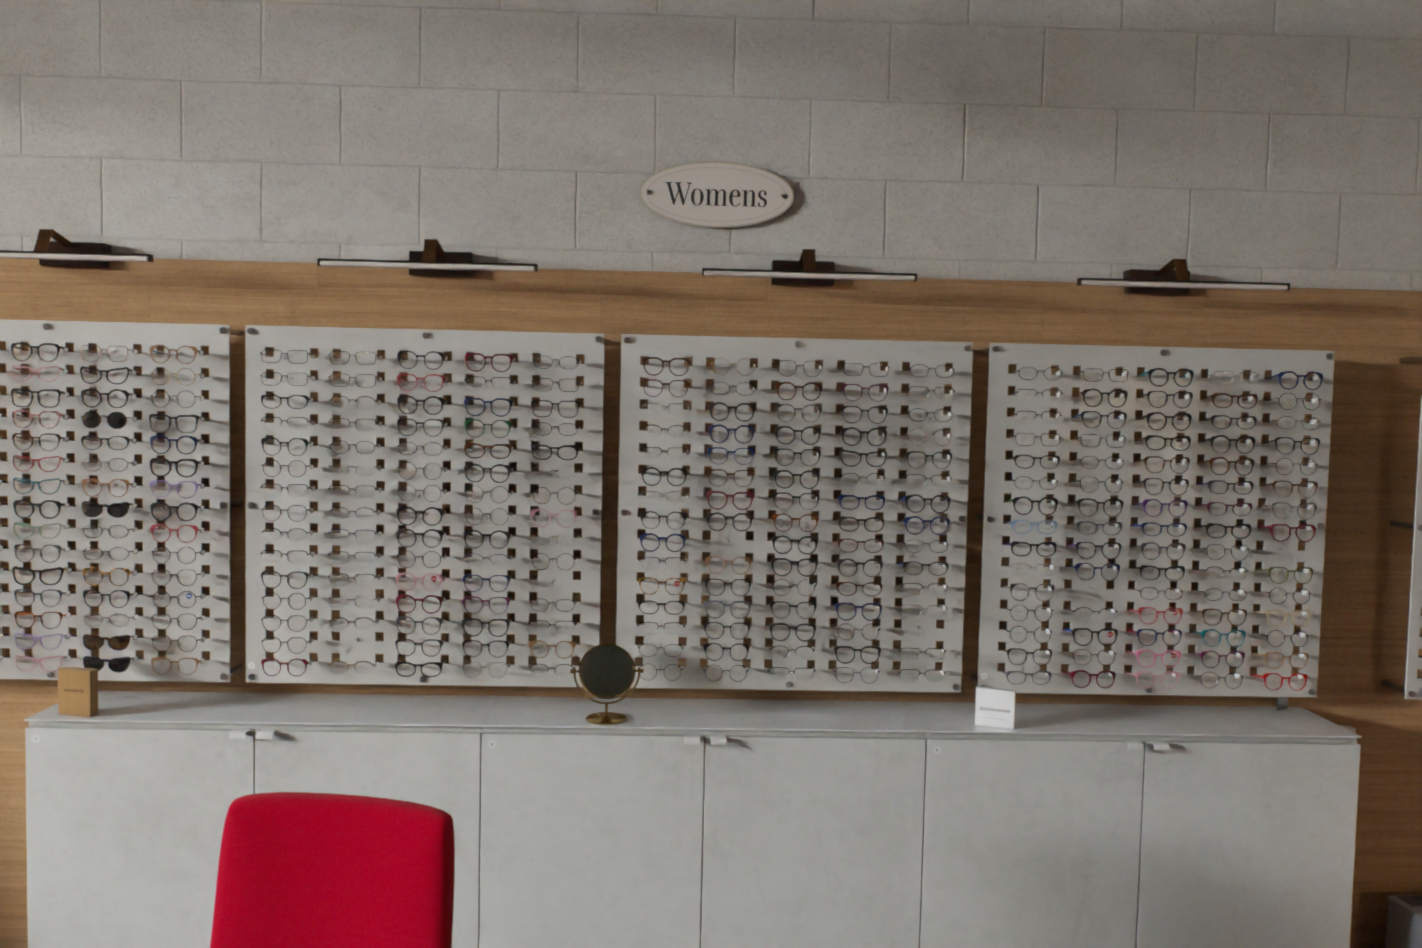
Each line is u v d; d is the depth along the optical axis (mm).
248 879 2113
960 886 3063
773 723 3074
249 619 3146
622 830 3026
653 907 3041
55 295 3198
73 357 3092
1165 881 3079
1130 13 3262
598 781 3017
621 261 3258
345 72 3205
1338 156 3303
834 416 3163
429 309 3232
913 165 3268
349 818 2121
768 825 3037
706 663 3313
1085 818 3063
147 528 3124
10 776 3271
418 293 3228
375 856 2093
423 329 3116
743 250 3267
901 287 3268
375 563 3148
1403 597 3365
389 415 3126
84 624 3133
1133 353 3178
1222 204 3301
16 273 3191
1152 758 3059
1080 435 3187
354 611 3154
